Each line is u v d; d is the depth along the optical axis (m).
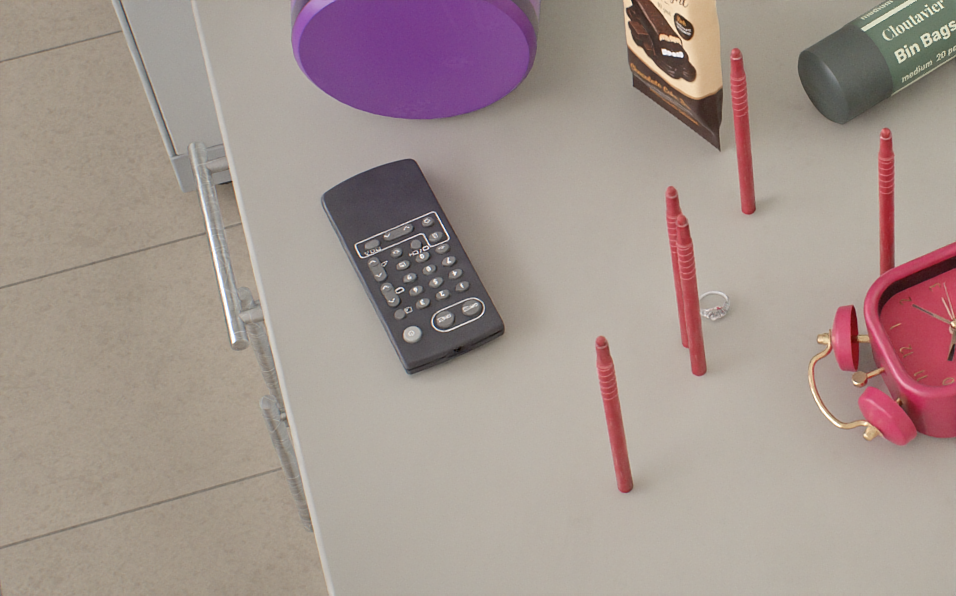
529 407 1.473
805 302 1.510
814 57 1.558
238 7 1.664
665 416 1.466
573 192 1.565
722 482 1.439
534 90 1.614
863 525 1.420
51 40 2.821
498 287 1.524
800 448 1.451
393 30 1.520
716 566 1.407
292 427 1.472
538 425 1.466
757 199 1.557
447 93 1.575
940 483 1.434
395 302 1.498
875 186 1.559
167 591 2.406
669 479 1.441
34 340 2.582
